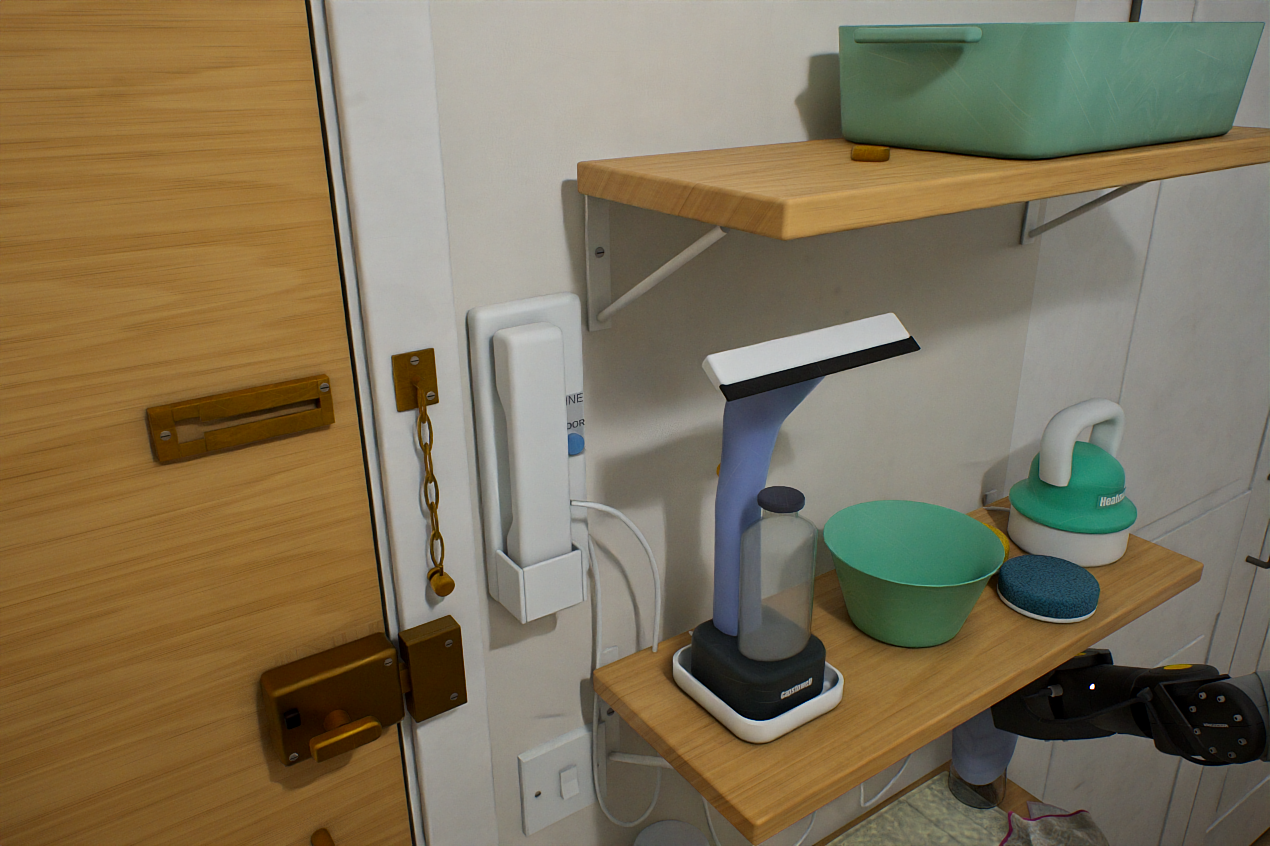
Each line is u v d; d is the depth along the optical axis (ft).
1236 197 4.168
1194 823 6.518
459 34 1.997
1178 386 4.401
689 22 2.305
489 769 2.609
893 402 3.206
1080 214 3.159
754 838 2.161
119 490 1.890
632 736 2.969
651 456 2.661
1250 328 4.651
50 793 1.995
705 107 2.407
